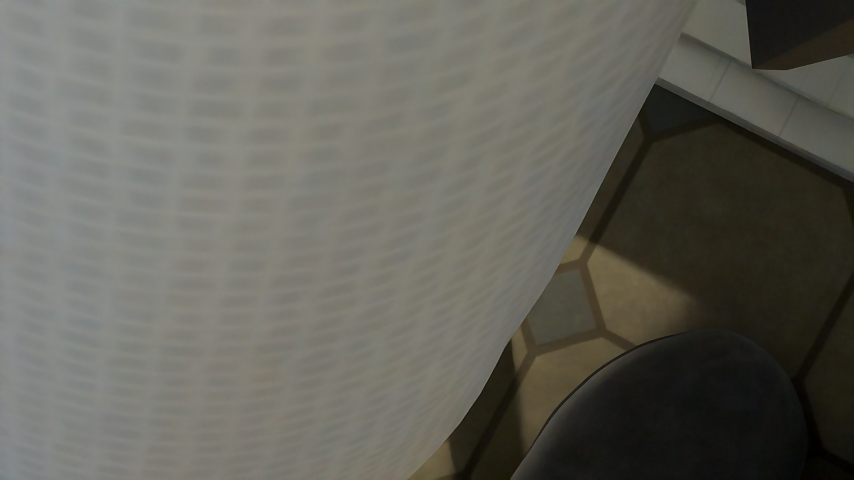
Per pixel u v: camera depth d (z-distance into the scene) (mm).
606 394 1024
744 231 1059
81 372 106
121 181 87
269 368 106
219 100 81
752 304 1058
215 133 83
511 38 81
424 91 83
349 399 114
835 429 1053
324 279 97
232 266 94
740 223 1060
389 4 76
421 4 77
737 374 1012
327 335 104
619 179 1067
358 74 80
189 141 84
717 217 1061
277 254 93
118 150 85
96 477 120
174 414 111
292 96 81
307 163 86
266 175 86
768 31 104
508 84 85
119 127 83
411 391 117
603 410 1019
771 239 1058
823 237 1054
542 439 1035
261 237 92
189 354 103
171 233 91
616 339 1067
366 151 86
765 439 1010
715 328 1061
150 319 99
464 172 91
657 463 1006
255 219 90
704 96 921
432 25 78
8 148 86
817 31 99
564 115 92
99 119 83
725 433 1007
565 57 86
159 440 114
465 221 97
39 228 92
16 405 113
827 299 1054
